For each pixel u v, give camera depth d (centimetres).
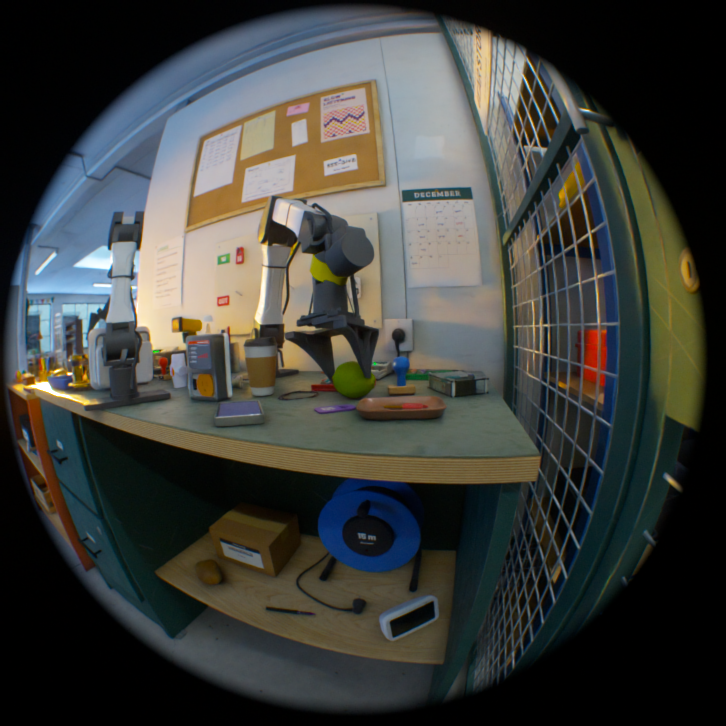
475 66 47.8
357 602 64.0
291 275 96.9
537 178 36.6
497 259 80.4
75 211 209.5
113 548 57.3
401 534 72.0
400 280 88.9
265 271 75.0
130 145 133.6
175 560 76.2
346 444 32.8
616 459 18.4
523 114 57.0
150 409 46.9
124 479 66.2
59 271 380.0
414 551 71.5
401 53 78.1
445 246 84.0
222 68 103.9
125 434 69.2
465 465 27.7
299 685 53.9
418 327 88.7
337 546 76.9
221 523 84.9
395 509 71.8
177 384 68.9
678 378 11.2
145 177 204.0
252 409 43.7
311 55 88.0
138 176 200.1
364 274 90.4
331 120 88.2
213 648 63.8
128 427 42.1
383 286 90.5
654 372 14.3
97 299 684.1
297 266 96.1
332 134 88.7
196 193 106.7
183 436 37.6
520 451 26.8
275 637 75.9
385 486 83.3
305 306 96.4
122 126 122.3
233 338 106.7
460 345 85.8
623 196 14.7
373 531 72.5
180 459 90.0
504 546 29.8
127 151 138.9
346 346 95.2
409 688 52.0
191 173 106.7
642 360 15.8
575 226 54.5
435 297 86.6
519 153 67.9
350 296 90.4
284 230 71.2
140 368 72.5
